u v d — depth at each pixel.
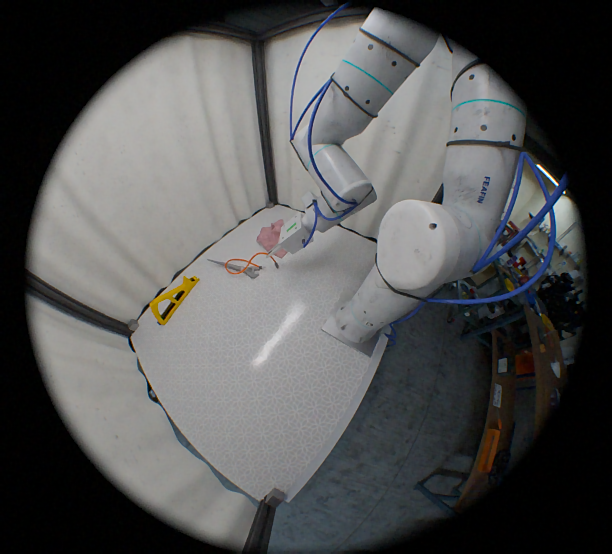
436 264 0.112
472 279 1.739
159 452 0.136
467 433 0.580
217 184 0.531
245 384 0.358
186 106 0.221
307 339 0.446
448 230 0.101
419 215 0.118
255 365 0.393
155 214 0.365
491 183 0.075
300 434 0.284
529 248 1.748
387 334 0.416
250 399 0.334
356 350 0.423
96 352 0.178
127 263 0.341
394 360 1.156
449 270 0.116
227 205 0.640
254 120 0.453
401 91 0.198
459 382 0.930
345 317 0.420
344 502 0.419
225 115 0.344
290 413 0.319
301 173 0.654
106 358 0.206
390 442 0.726
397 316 0.251
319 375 0.384
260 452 0.244
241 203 0.721
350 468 0.624
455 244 0.103
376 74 0.078
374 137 0.366
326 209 0.344
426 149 0.302
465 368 1.002
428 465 0.507
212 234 0.655
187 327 0.439
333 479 0.570
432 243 0.110
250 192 0.733
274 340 0.440
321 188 0.273
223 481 0.484
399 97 0.217
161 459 0.121
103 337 0.244
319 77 0.258
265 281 0.564
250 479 0.187
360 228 0.723
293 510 0.377
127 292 0.368
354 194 0.245
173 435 0.217
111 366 0.208
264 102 0.385
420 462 0.549
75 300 0.157
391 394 0.980
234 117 0.380
